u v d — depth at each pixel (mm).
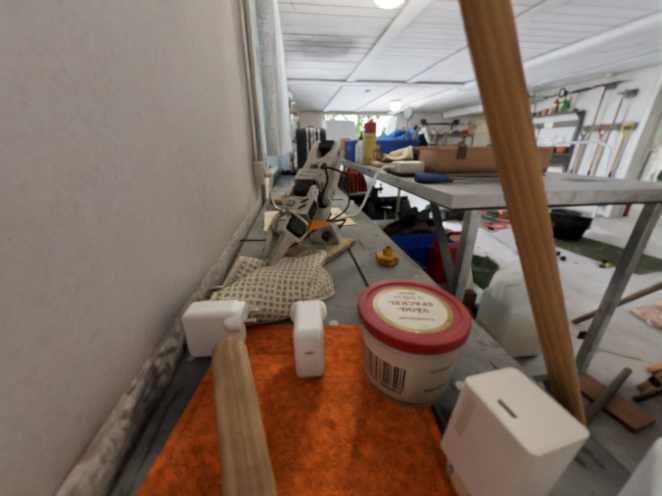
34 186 149
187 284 343
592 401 1039
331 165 512
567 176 810
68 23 177
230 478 157
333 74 3513
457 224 3383
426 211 1555
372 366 245
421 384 223
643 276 2033
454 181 714
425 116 7542
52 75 163
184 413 236
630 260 706
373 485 185
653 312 1552
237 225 639
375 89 4454
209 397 251
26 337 141
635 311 1578
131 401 225
